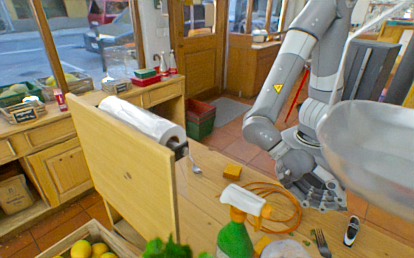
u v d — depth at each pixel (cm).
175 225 41.1
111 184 56.7
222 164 81.4
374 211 171.6
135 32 236.3
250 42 323.7
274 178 202.7
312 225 59.6
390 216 167.7
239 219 41.0
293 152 59.1
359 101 44.5
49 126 143.0
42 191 153.4
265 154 234.1
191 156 85.5
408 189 24.2
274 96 58.6
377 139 43.8
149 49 244.5
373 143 43.4
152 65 254.6
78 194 178.5
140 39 240.1
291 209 64.1
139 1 222.7
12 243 147.3
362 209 173.2
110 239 72.1
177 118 250.7
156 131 42.1
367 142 43.7
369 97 76.4
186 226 59.1
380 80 74.9
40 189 151.9
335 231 58.1
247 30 398.4
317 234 55.4
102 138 48.0
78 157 162.8
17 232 152.4
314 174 57.4
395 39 265.7
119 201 57.8
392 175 36.5
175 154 40.8
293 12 497.3
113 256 68.9
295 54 55.9
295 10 496.6
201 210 63.6
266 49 345.4
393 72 248.1
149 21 233.2
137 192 46.6
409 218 27.0
